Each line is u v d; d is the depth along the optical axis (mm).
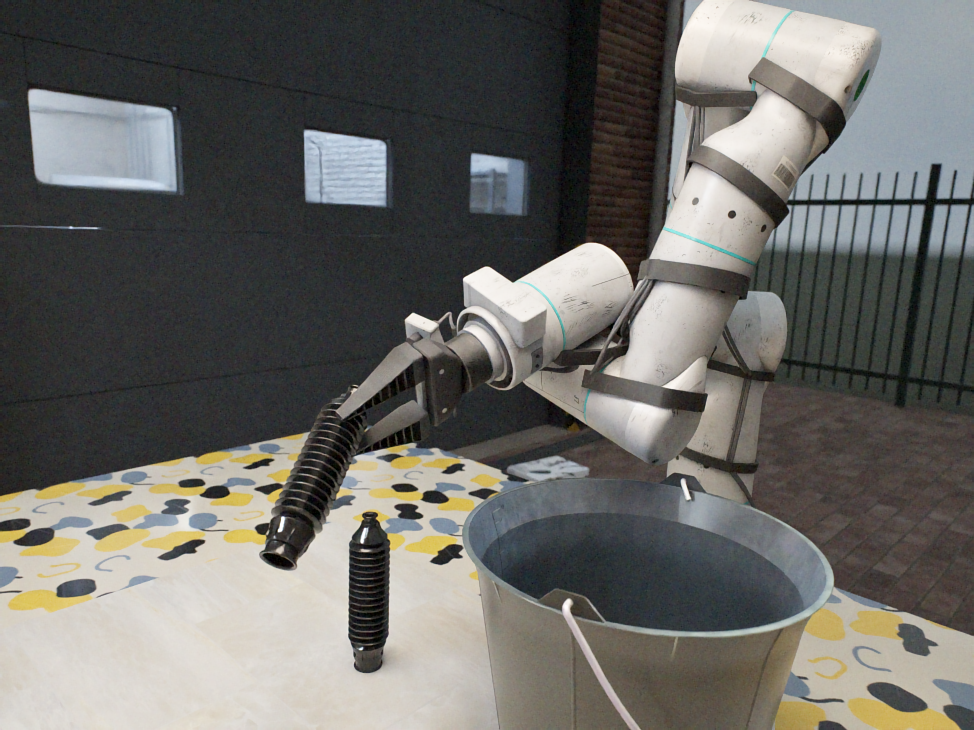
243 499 1351
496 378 782
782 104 719
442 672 852
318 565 1102
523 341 728
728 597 757
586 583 818
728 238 730
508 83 4107
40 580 1038
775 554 711
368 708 786
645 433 760
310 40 3188
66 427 2716
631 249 4881
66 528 1207
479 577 639
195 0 2819
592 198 4478
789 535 702
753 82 742
